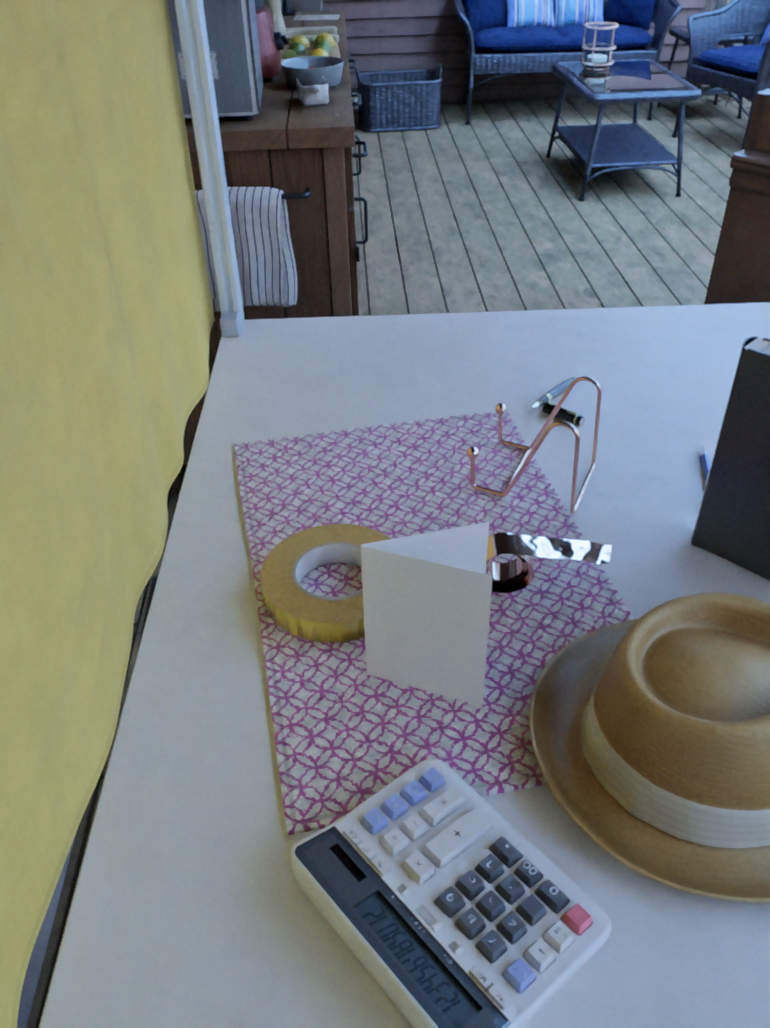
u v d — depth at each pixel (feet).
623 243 12.097
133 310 2.813
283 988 1.797
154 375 3.015
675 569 2.802
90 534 2.229
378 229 12.750
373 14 17.882
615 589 2.713
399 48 18.302
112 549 2.462
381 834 1.979
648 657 2.080
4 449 1.704
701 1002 1.758
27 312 1.872
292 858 1.898
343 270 6.391
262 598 2.714
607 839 2.007
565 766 2.189
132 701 2.413
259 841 2.064
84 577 2.152
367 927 1.780
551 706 2.323
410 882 1.886
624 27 17.062
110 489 2.481
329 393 3.754
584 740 2.208
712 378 3.788
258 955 1.851
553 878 1.912
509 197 13.779
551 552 2.635
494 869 1.897
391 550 2.193
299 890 1.965
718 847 2.004
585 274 11.263
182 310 3.462
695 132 16.596
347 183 6.153
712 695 1.957
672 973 1.804
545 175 14.651
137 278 2.827
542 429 3.250
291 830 2.070
